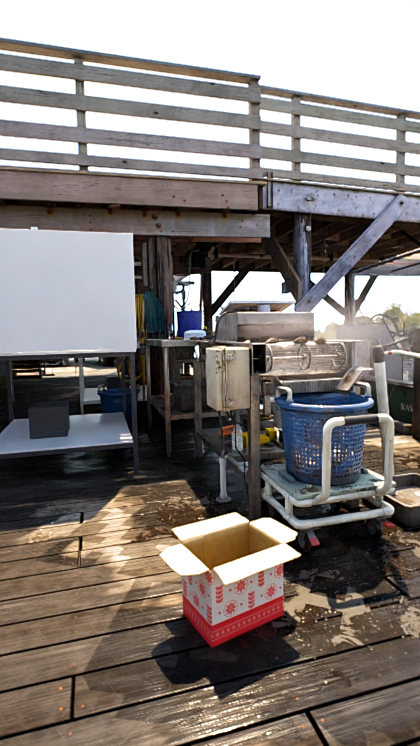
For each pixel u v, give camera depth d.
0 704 1.123
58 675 1.215
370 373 4.967
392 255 8.635
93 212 4.171
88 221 4.165
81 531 2.107
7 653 1.307
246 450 2.690
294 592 1.576
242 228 4.594
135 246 6.917
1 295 2.662
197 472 2.962
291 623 1.406
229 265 9.572
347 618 1.425
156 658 1.270
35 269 2.701
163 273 4.437
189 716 1.075
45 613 1.488
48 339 2.754
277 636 1.351
